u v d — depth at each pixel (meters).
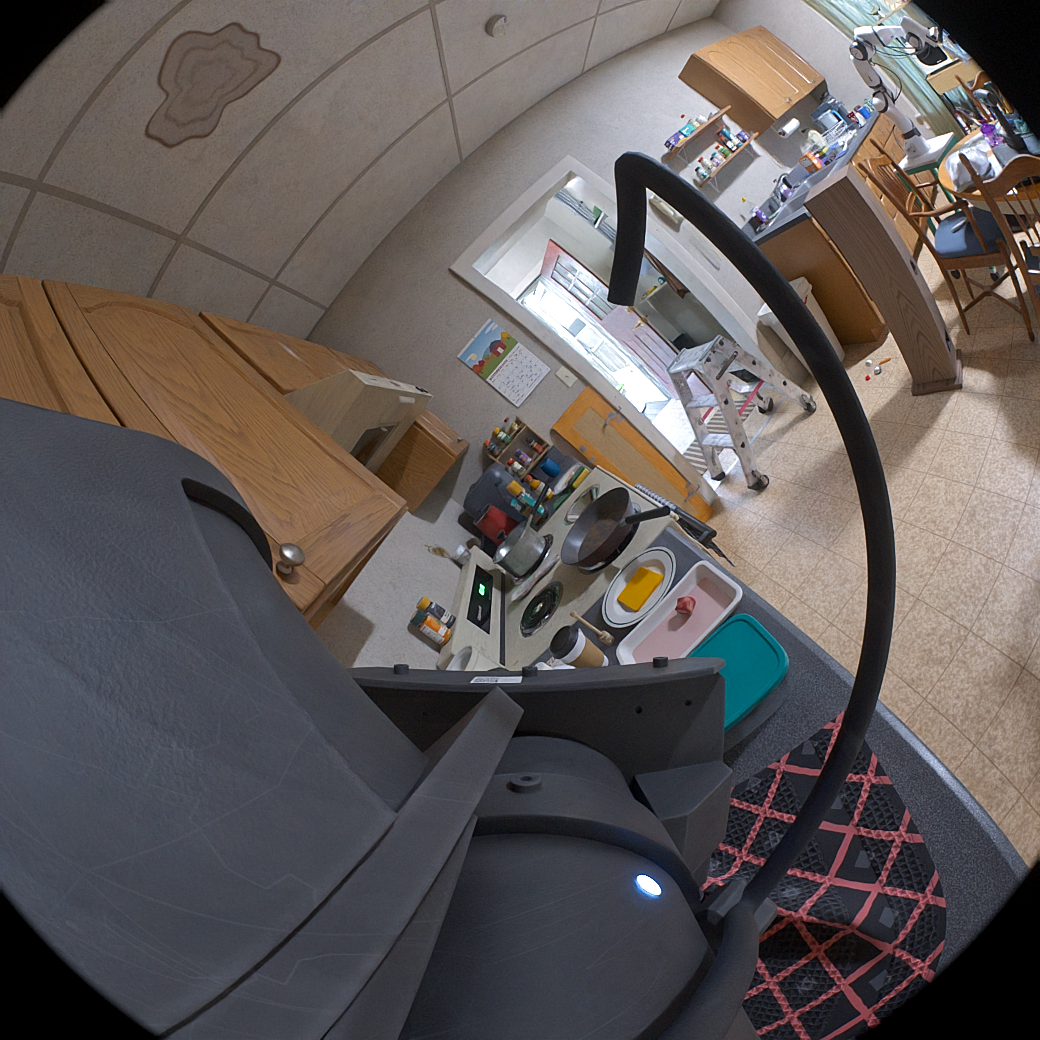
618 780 0.073
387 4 0.431
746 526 1.773
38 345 0.182
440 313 1.929
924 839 0.079
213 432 0.409
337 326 1.929
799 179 1.599
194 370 0.471
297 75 0.529
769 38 0.932
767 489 1.788
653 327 2.856
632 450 2.057
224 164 0.636
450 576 1.364
